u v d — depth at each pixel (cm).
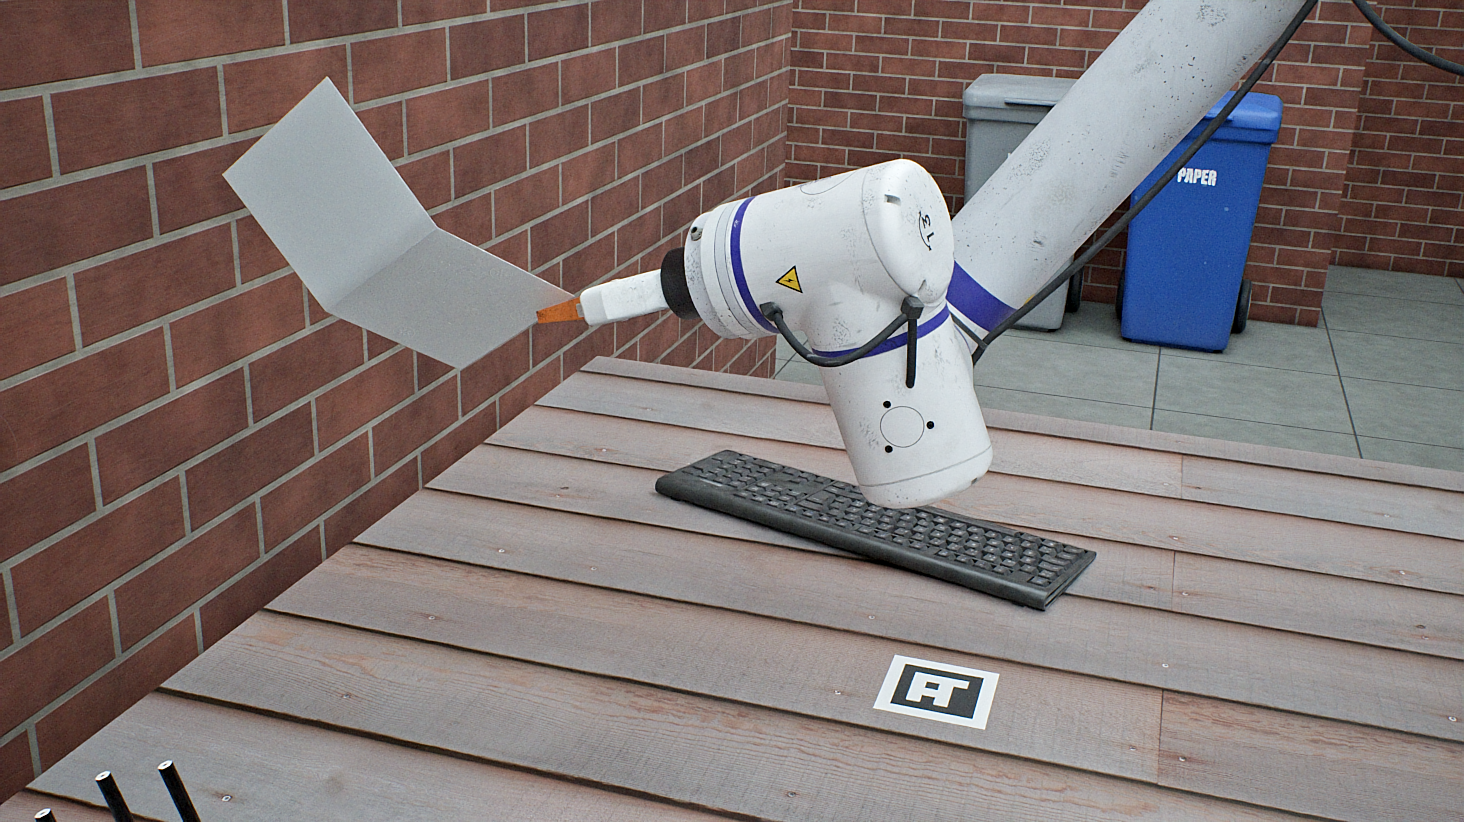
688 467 157.5
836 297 95.8
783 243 96.5
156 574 137.2
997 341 516.0
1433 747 113.5
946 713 115.4
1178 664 124.2
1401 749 113.0
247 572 151.6
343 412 165.5
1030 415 181.7
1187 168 488.7
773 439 170.7
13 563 119.2
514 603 130.2
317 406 160.1
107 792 73.1
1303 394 473.1
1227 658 125.5
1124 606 134.0
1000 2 543.4
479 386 198.6
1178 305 507.8
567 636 124.9
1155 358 503.9
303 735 109.3
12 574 119.3
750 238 98.1
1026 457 168.2
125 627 134.0
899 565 139.3
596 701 115.3
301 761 106.1
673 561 139.3
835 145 580.2
